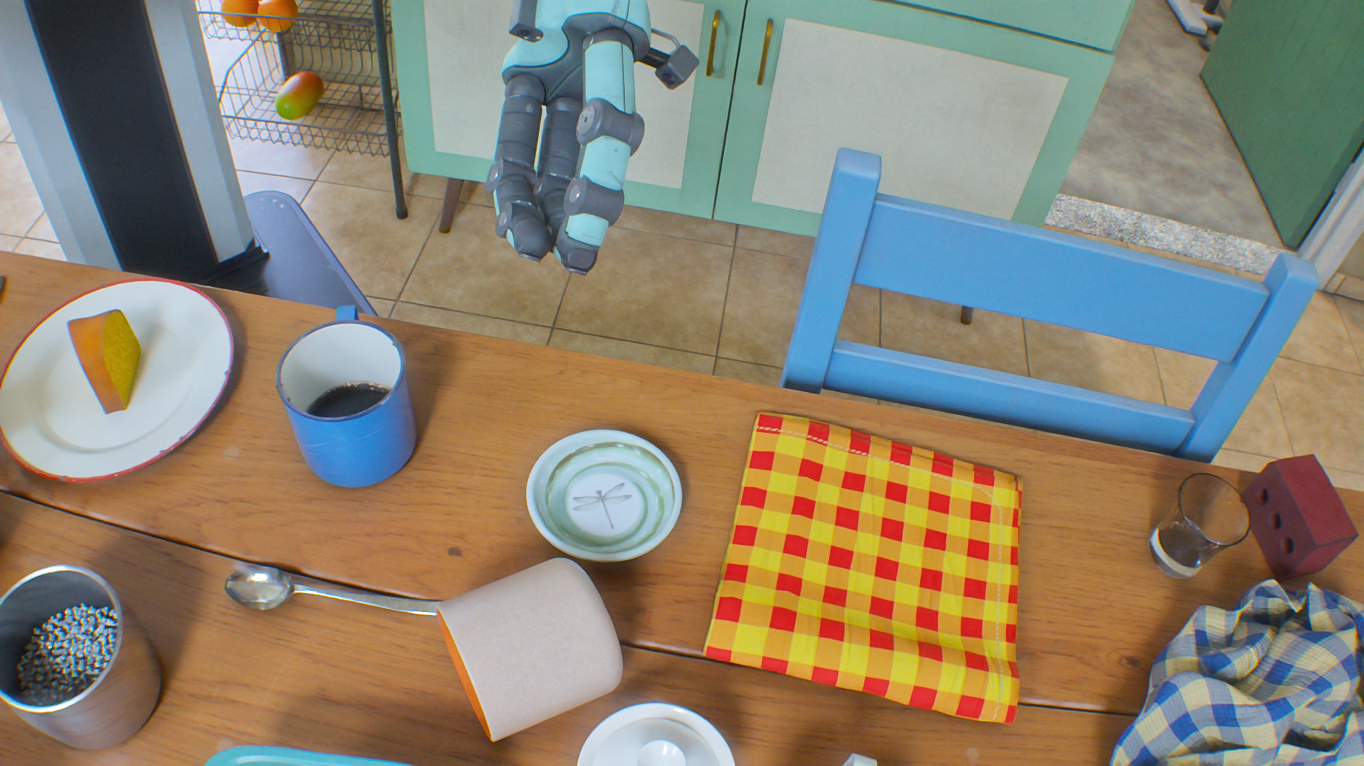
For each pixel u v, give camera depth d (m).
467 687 0.526
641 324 1.771
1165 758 0.501
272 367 0.663
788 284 1.875
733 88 1.556
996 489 0.639
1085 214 2.132
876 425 0.681
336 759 0.431
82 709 0.428
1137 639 0.584
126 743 0.478
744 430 0.667
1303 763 0.488
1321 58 2.014
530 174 0.578
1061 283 0.697
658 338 1.753
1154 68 2.667
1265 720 0.475
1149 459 0.683
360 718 0.509
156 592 0.541
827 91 1.477
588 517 0.601
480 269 1.825
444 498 0.609
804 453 0.645
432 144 1.674
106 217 1.206
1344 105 1.915
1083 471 0.671
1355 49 1.869
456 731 0.512
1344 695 0.486
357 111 1.914
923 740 0.532
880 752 0.526
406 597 0.564
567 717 0.524
